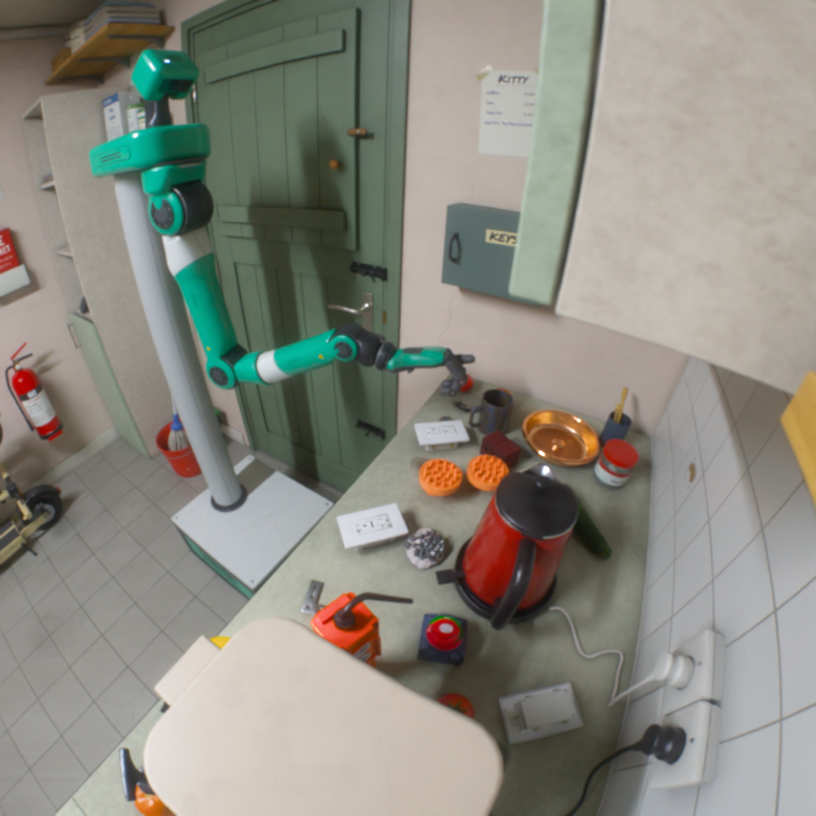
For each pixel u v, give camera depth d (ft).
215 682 0.736
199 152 2.180
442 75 2.421
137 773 0.721
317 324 4.568
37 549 4.697
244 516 4.630
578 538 2.285
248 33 2.810
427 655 1.630
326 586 2.000
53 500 5.032
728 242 0.306
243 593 4.417
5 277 4.027
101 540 5.076
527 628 1.821
